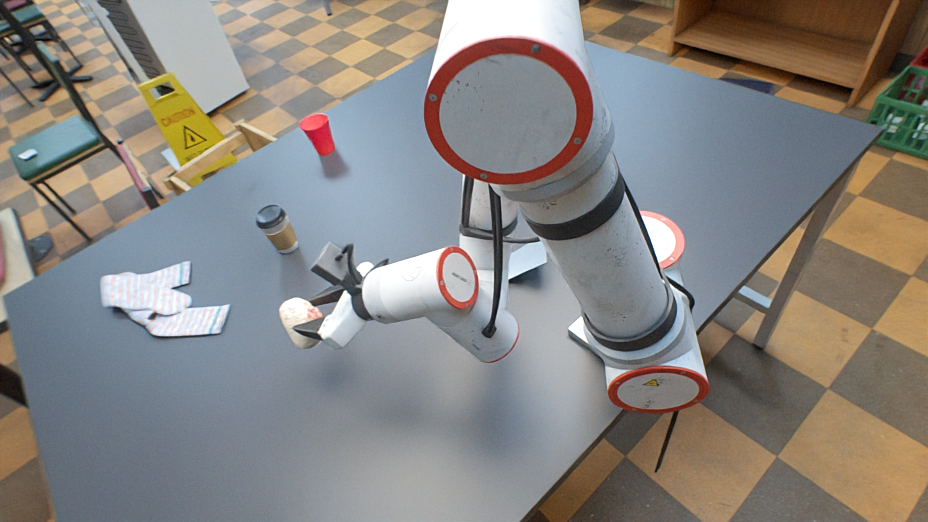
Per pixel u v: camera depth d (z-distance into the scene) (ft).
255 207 4.223
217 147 6.087
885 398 5.119
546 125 1.154
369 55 12.270
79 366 3.387
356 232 3.806
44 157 8.307
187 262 3.865
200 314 3.479
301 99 11.377
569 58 1.032
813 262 6.317
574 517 4.881
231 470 2.715
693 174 3.610
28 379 3.387
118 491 2.745
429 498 2.448
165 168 10.402
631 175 3.712
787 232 3.138
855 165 3.757
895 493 4.572
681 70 4.500
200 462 2.777
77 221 9.664
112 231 9.258
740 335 5.836
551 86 1.081
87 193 10.270
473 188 2.043
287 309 2.705
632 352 1.877
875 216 6.620
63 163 8.343
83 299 3.825
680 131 3.948
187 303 3.567
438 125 1.180
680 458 5.071
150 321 3.423
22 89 14.610
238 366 3.165
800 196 3.309
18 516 5.860
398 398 2.831
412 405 2.789
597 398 2.638
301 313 2.658
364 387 2.914
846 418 5.057
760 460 4.937
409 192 4.013
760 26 9.415
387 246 3.650
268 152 4.754
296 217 4.045
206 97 11.249
